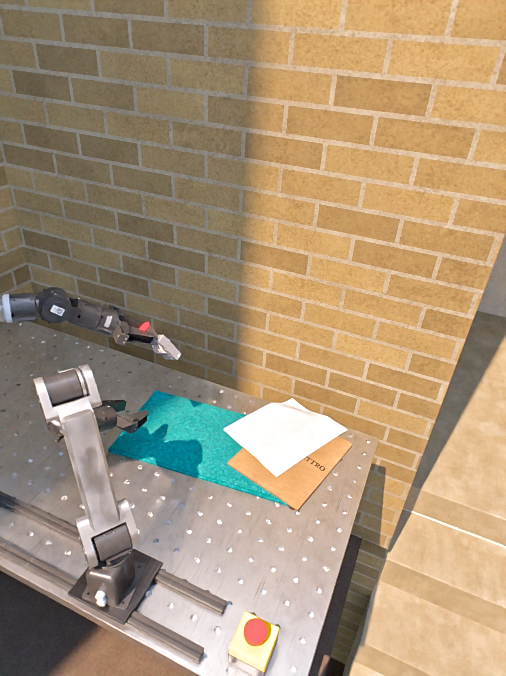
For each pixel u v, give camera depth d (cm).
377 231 123.3
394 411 149.5
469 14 94.5
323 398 158.7
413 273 124.9
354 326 140.1
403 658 182.4
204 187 137.3
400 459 158.3
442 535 209.0
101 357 154.3
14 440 122.7
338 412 159.0
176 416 132.9
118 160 144.6
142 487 112.7
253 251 141.3
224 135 127.1
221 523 105.9
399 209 118.3
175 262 155.3
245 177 130.6
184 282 158.0
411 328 133.0
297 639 86.9
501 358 298.2
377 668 191.3
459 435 238.3
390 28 100.7
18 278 183.8
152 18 119.6
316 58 109.1
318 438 128.6
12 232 175.5
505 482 214.8
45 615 156.7
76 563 96.4
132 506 109.5
